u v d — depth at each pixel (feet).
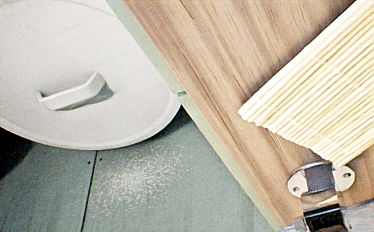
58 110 2.668
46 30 2.235
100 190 2.990
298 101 1.013
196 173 2.781
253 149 1.194
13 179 3.386
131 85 2.553
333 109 1.044
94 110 2.687
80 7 2.164
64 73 2.443
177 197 2.720
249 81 0.997
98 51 2.348
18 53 2.326
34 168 3.377
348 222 1.229
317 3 0.849
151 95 2.642
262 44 0.917
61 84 2.503
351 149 1.152
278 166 1.263
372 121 1.078
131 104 2.676
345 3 0.853
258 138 1.158
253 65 0.961
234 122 1.103
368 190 1.396
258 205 1.590
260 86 1.011
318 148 1.147
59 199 3.078
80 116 2.721
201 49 0.918
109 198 2.916
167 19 0.856
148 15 0.846
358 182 1.356
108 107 2.675
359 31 0.877
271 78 0.994
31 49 2.310
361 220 1.525
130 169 3.009
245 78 0.989
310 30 0.897
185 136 3.012
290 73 0.943
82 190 3.051
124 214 2.788
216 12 0.850
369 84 0.988
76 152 3.316
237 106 1.058
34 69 2.411
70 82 2.495
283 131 1.080
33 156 3.470
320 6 0.855
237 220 2.471
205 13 0.851
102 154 3.201
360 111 1.058
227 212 2.526
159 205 2.732
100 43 2.315
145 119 2.810
